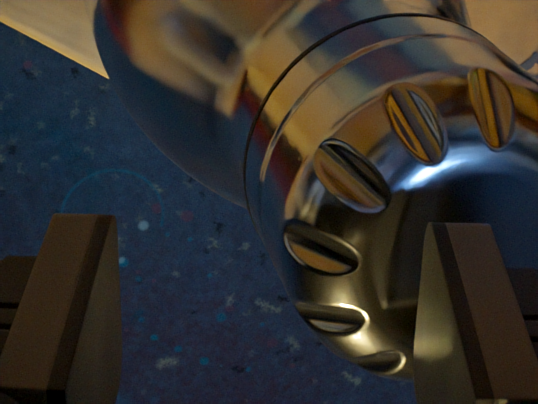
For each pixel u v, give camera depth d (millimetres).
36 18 347
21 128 1263
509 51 356
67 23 350
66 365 100
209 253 1385
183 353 1437
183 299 1404
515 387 98
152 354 1428
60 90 1255
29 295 110
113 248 128
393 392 1541
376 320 143
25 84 1243
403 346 145
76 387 103
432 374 122
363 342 145
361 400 1534
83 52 355
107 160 1304
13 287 120
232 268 1401
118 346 134
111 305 127
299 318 1454
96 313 116
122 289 1379
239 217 1373
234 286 1412
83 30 352
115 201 1328
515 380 99
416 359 135
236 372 1468
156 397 1457
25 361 100
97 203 1324
